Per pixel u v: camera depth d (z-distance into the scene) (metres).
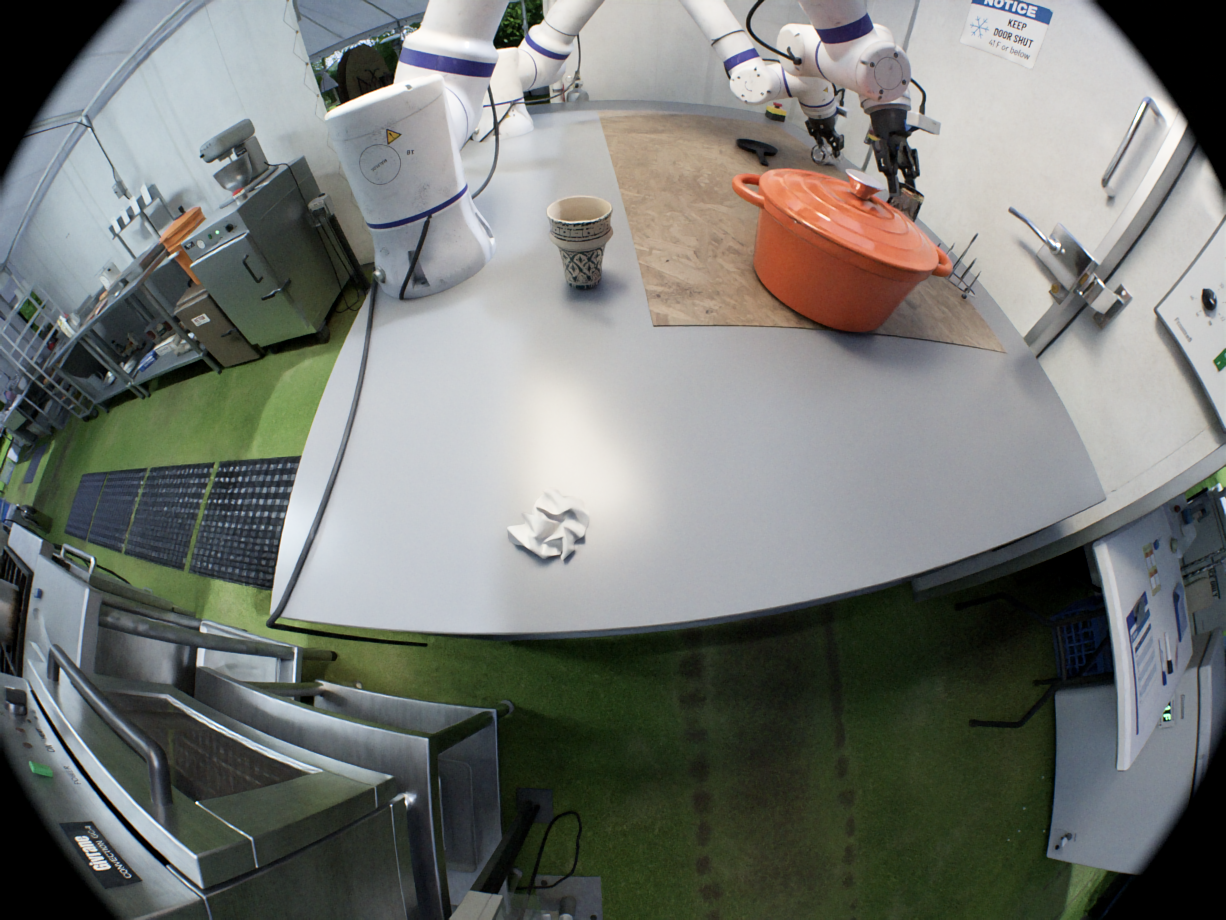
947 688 0.904
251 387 1.586
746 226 0.561
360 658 1.008
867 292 0.356
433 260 0.439
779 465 0.347
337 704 0.770
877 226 0.320
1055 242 0.360
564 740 0.926
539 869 0.716
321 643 1.018
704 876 0.696
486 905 0.309
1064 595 0.977
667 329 0.431
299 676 0.795
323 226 1.476
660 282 0.472
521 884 0.684
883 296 0.356
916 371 0.413
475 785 0.703
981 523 0.310
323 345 1.693
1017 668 0.877
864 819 0.728
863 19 0.197
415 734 0.442
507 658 1.039
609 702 0.981
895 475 0.341
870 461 0.349
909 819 0.686
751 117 1.081
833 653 1.017
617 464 0.349
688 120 0.959
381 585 0.294
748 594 0.292
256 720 0.404
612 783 0.863
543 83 0.830
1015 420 0.381
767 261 0.430
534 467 0.348
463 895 0.535
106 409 1.608
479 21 0.279
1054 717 0.716
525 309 0.450
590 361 0.407
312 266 1.464
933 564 0.294
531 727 0.942
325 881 0.155
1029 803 0.552
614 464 0.349
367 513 0.325
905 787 0.757
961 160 0.556
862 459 0.350
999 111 0.354
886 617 1.056
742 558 0.307
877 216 0.327
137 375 1.492
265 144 1.085
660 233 0.537
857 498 0.330
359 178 0.317
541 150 0.773
